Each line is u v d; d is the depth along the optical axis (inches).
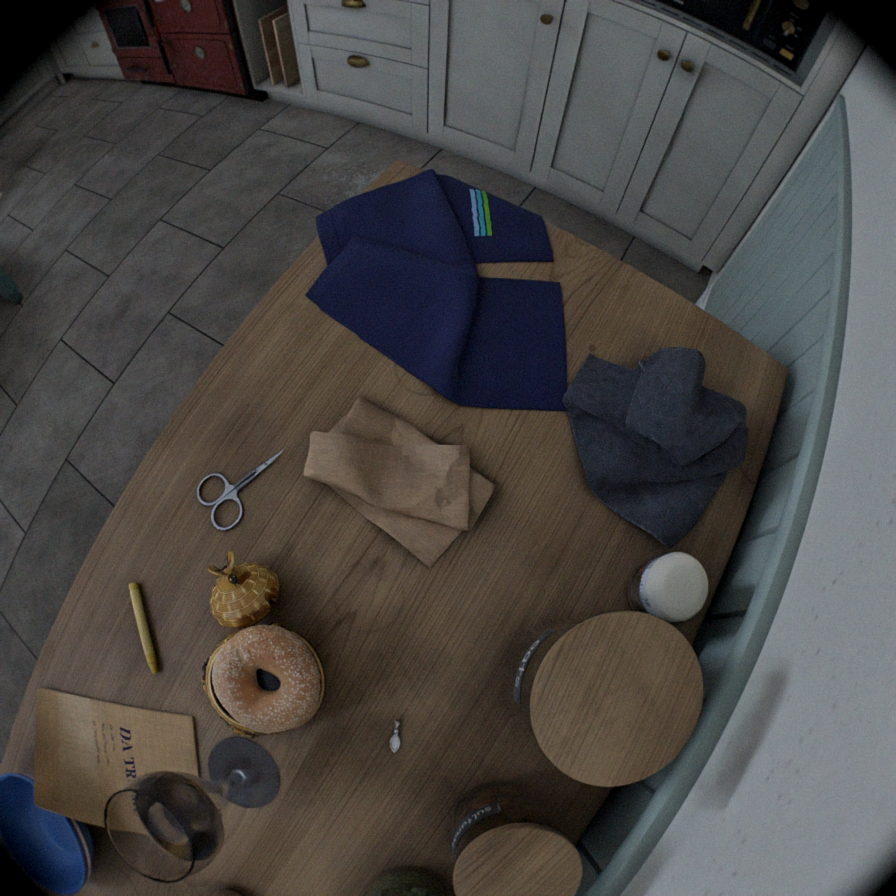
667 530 18.96
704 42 34.28
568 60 45.08
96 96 80.22
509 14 42.45
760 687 13.74
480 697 17.79
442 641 18.31
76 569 51.79
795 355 23.64
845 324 19.04
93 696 16.64
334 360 21.15
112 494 54.70
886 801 6.17
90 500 54.29
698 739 14.25
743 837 9.73
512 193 69.48
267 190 68.43
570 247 23.40
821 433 17.34
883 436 13.24
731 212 51.95
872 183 19.42
